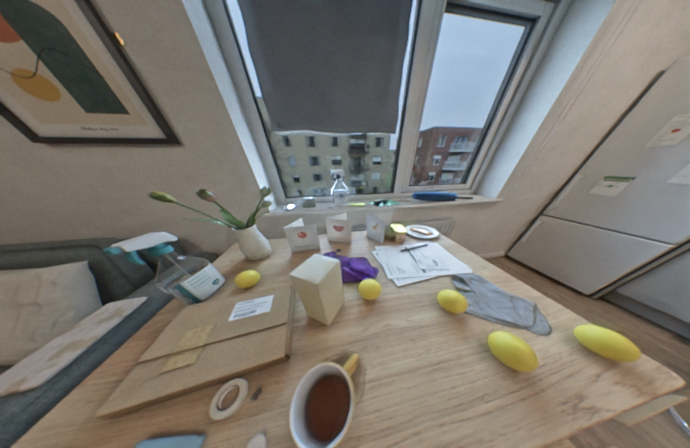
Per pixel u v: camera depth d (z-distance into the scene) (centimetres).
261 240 55.9
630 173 85.3
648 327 88.4
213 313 34.1
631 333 85.5
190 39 44.8
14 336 42.9
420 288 44.2
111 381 25.9
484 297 40.2
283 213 80.4
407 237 74.3
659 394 23.7
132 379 23.9
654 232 81.1
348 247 66.1
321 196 100.3
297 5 54.1
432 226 99.4
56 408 23.1
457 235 124.0
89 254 53.6
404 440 20.0
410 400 23.4
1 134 48.9
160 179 63.9
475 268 52.2
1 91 43.5
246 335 29.9
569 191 107.5
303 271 27.5
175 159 60.9
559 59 71.7
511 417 21.7
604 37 63.3
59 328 46.4
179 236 80.4
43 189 58.8
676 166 73.9
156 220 73.4
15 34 38.9
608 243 95.1
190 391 24.0
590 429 55.1
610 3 58.1
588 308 100.2
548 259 122.9
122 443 20.1
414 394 24.0
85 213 66.2
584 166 99.9
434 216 106.4
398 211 97.8
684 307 79.5
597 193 96.4
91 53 42.5
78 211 65.3
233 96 60.6
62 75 43.8
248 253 54.4
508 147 95.8
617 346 26.0
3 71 41.7
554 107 76.7
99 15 39.9
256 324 31.6
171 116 53.5
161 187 65.7
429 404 23.0
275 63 61.9
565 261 114.0
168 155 59.7
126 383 23.5
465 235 126.0
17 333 43.1
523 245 137.8
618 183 89.0
